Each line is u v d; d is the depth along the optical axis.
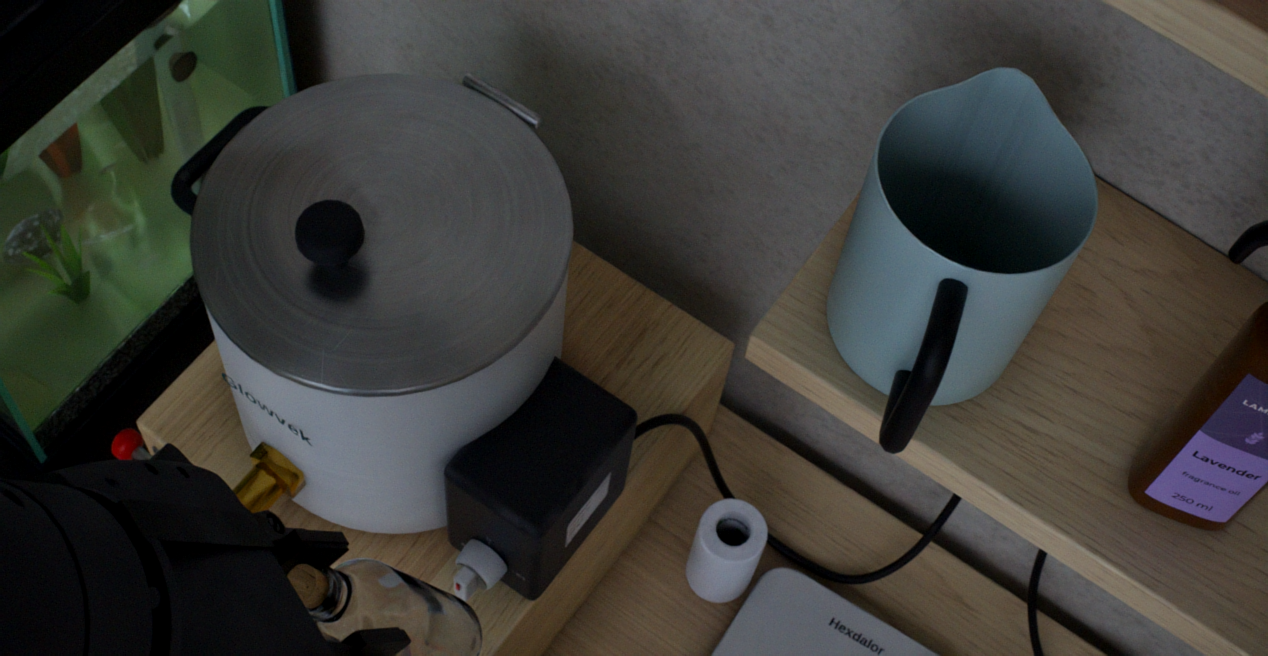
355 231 0.684
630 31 0.847
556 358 0.787
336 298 0.698
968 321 0.561
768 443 1.038
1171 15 0.385
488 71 0.968
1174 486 0.583
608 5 0.842
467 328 0.700
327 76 1.108
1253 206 0.651
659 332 0.921
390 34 1.010
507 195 0.738
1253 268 0.677
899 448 0.566
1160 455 0.578
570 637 0.953
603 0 0.841
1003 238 0.637
